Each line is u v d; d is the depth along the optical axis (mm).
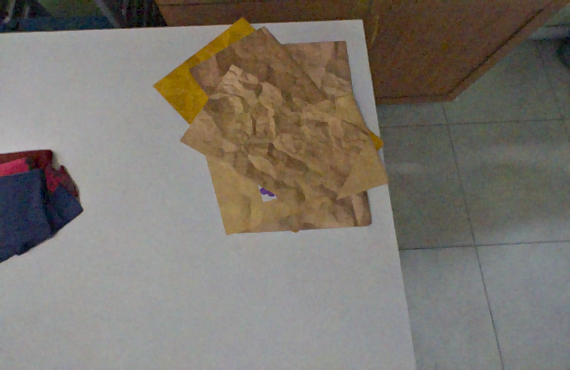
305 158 494
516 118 1307
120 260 453
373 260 453
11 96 534
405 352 417
